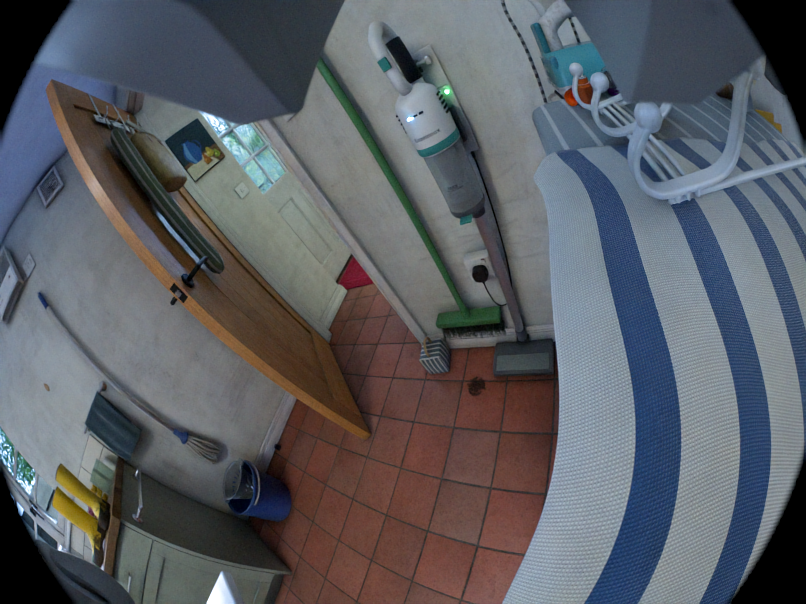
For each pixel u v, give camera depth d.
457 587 0.564
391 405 1.223
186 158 1.106
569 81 0.256
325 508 1.012
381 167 0.634
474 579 0.561
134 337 0.857
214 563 0.559
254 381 1.437
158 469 0.816
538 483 0.676
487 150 0.558
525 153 0.527
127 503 0.426
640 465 0.051
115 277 0.780
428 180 0.674
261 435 1.405
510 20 0.272
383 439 1.121
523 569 0.061
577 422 0.080
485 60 0.404
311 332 1.623
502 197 0.636
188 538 0.569
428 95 0.382
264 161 1.845
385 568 0.715
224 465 1.156
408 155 0.635
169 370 1.005
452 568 0.621
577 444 0.075
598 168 0.150
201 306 0.631
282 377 0.839
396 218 0.806
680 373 0.059
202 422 1.111
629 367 0.074
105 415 0.598
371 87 0.519
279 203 1.945
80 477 0.371
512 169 0.569
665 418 0.054
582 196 0.143
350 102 0.530
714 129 0.083
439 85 0.471
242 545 0.820
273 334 1.057
